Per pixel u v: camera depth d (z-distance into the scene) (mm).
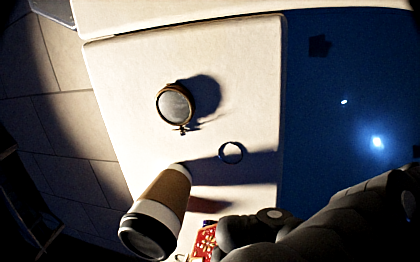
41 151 1251
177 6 190
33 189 1551
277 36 182
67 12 508
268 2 172
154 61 221
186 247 364
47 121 1098
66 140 1122
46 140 1181
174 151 269
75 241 1769
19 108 1127
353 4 159
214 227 284
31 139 1227
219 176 269
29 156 1330
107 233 1491
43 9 520
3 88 1100
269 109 213
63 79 932
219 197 286
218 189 280
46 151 1233
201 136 249
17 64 975
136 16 203
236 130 233
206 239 273
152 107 247
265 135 228
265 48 189
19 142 1292
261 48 190
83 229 1587
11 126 1241
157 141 268
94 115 981
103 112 270
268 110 214
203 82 218
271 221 69
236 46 194
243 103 217
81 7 212
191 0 185
